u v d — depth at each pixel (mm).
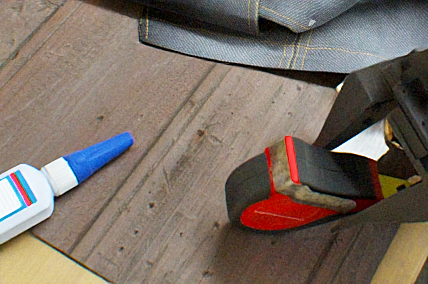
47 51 568
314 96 552
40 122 535
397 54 567
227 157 523
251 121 539
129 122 537
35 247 487
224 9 559
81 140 528
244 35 577
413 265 485
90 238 489
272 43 573
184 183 512
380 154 527
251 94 552
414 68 433
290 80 559
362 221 452
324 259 485
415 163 422
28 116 537
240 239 491
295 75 561
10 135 529
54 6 592
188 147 527
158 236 491
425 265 1408
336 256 486
